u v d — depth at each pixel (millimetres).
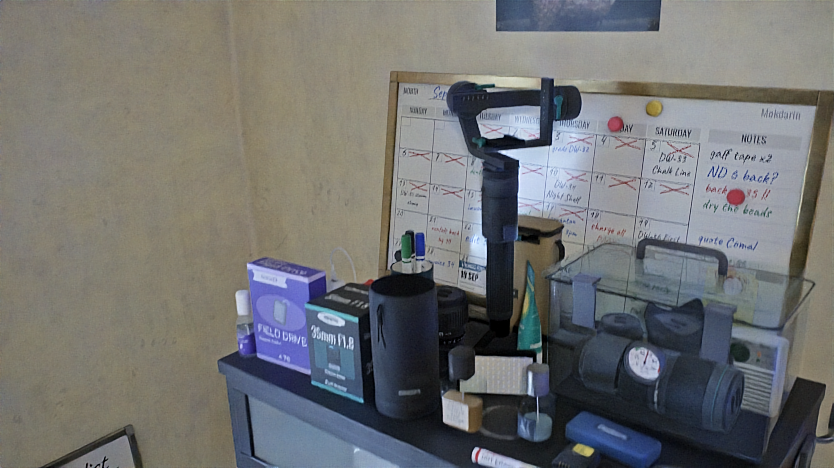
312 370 1107
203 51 1695
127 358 1681
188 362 1816
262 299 1158
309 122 1655
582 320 965
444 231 1413
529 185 1285
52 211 1488
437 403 1032
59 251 1513
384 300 958
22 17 1380
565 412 1019
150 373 1736
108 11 1505
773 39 1015
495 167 1090
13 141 1406
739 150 1061
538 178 1272
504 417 1012
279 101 1701
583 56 1198
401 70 1447
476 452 909
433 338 991
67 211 1512
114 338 1646
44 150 1454
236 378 1180
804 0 979
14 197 1425
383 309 963
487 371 1054
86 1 1467
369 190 1591
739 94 1047
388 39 1447
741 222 1070
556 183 1251
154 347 1732
